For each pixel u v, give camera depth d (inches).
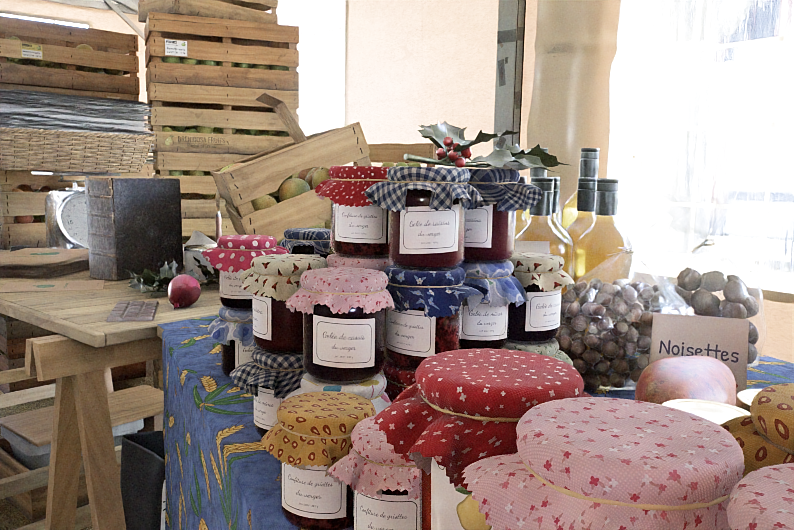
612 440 8.98
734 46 93.39
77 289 59.95
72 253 73.57
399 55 147.49
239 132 121.12
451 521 11.62
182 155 116.34
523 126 121.83
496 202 25.12
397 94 148.85
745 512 7.28
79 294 57.88
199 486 32.22
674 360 26.24
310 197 58.70
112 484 47.33
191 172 118.19
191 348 40.92
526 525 8.85
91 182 64.70
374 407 22.90
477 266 26.16
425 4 140.06
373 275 22.83
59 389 48.63
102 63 128.55
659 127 102.29
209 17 116.78
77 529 68.34
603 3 107.24
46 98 89.40
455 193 23.04
